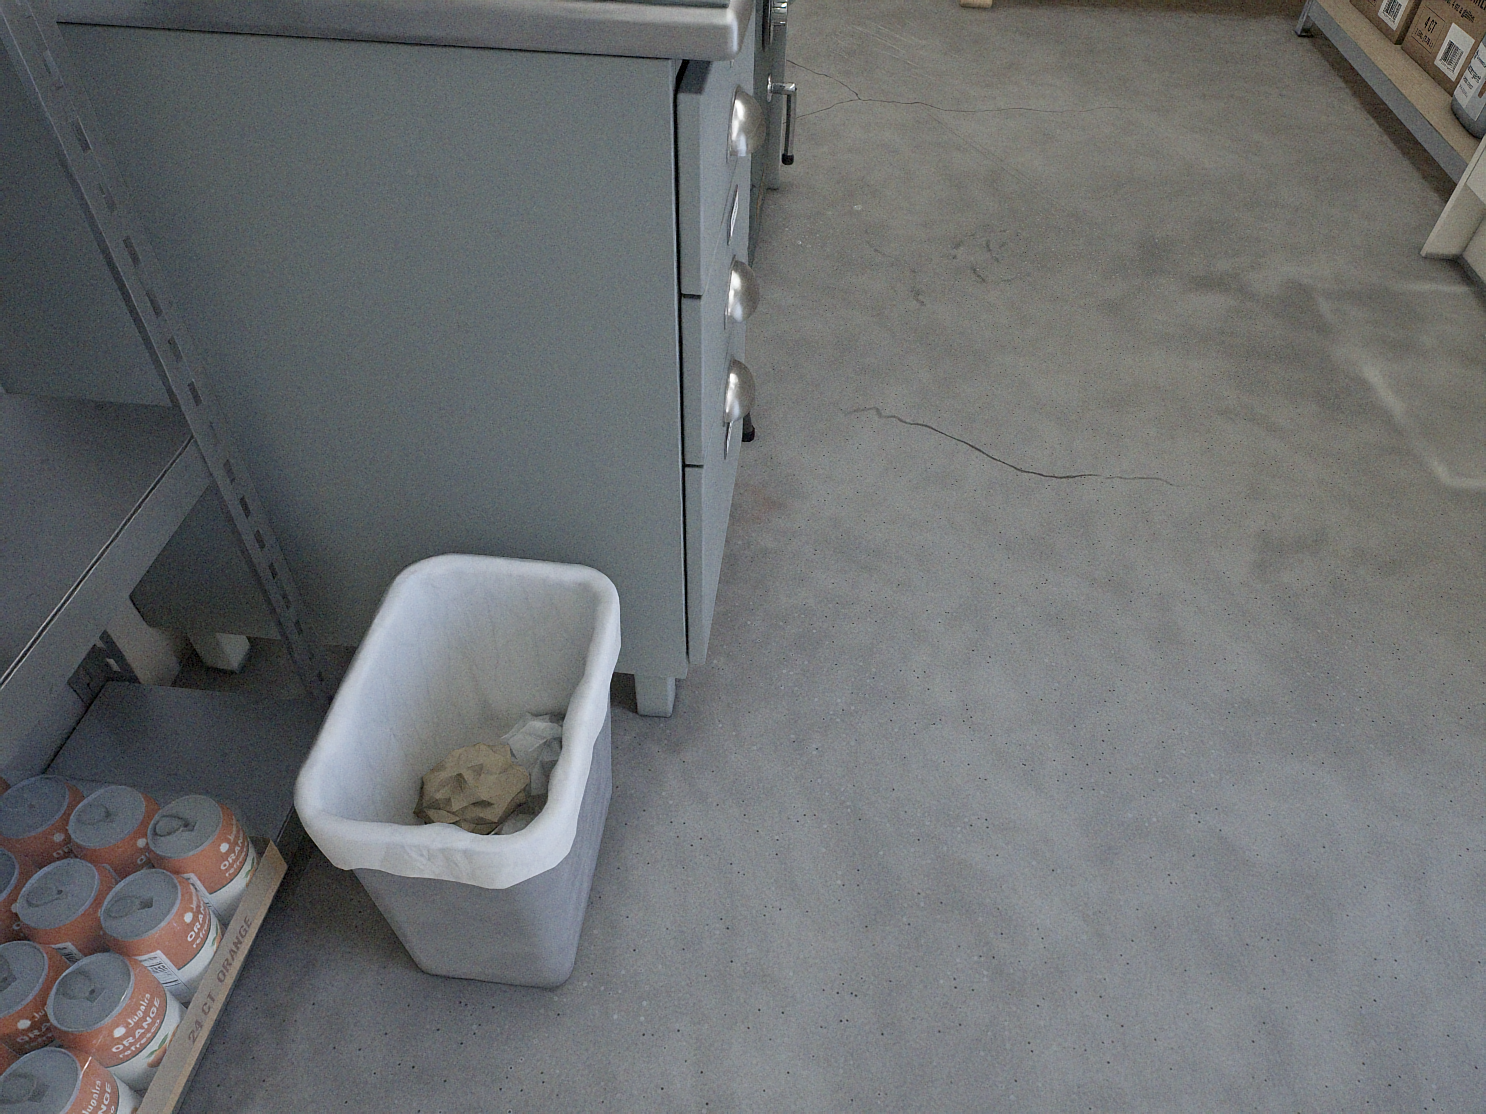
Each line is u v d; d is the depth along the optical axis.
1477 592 1.325
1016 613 1.284
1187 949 0.981
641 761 1.119
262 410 0.879
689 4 0.612
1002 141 2.292
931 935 0.986
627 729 1.148
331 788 0.761
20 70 0.602
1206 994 0.951
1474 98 2.107
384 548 0.990
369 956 0.961
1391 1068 0.907
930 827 1.068
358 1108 0.868
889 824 1.070
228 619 1.099
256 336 0.823
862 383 1.626
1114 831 1.069
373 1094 0.876
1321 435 1.554
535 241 0.735
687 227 0.719
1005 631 1.262
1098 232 1.998
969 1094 0.885
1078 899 1.015
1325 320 1.786
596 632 0.843
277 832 0.940
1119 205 2.081
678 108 0.660
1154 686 1.206
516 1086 0.883
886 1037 0.918
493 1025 0.919
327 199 0.729
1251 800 1.099
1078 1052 0.912
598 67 0.643
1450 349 1.729
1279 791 1.107
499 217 0.725
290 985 0.940
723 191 0.830
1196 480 1.473
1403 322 1.786
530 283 0.761
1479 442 1.549
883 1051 0.909
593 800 0.936
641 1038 0.913
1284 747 1.148
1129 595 1.310
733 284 0.944
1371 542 1.388
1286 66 2.658
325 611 1.070
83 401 0.778
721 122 0.771
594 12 0.614
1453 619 1.291
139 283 0.673
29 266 0.799
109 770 0.983
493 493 0.920
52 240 0.779
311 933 0.975
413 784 0.906
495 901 0.788
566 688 0.988
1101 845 1.057
